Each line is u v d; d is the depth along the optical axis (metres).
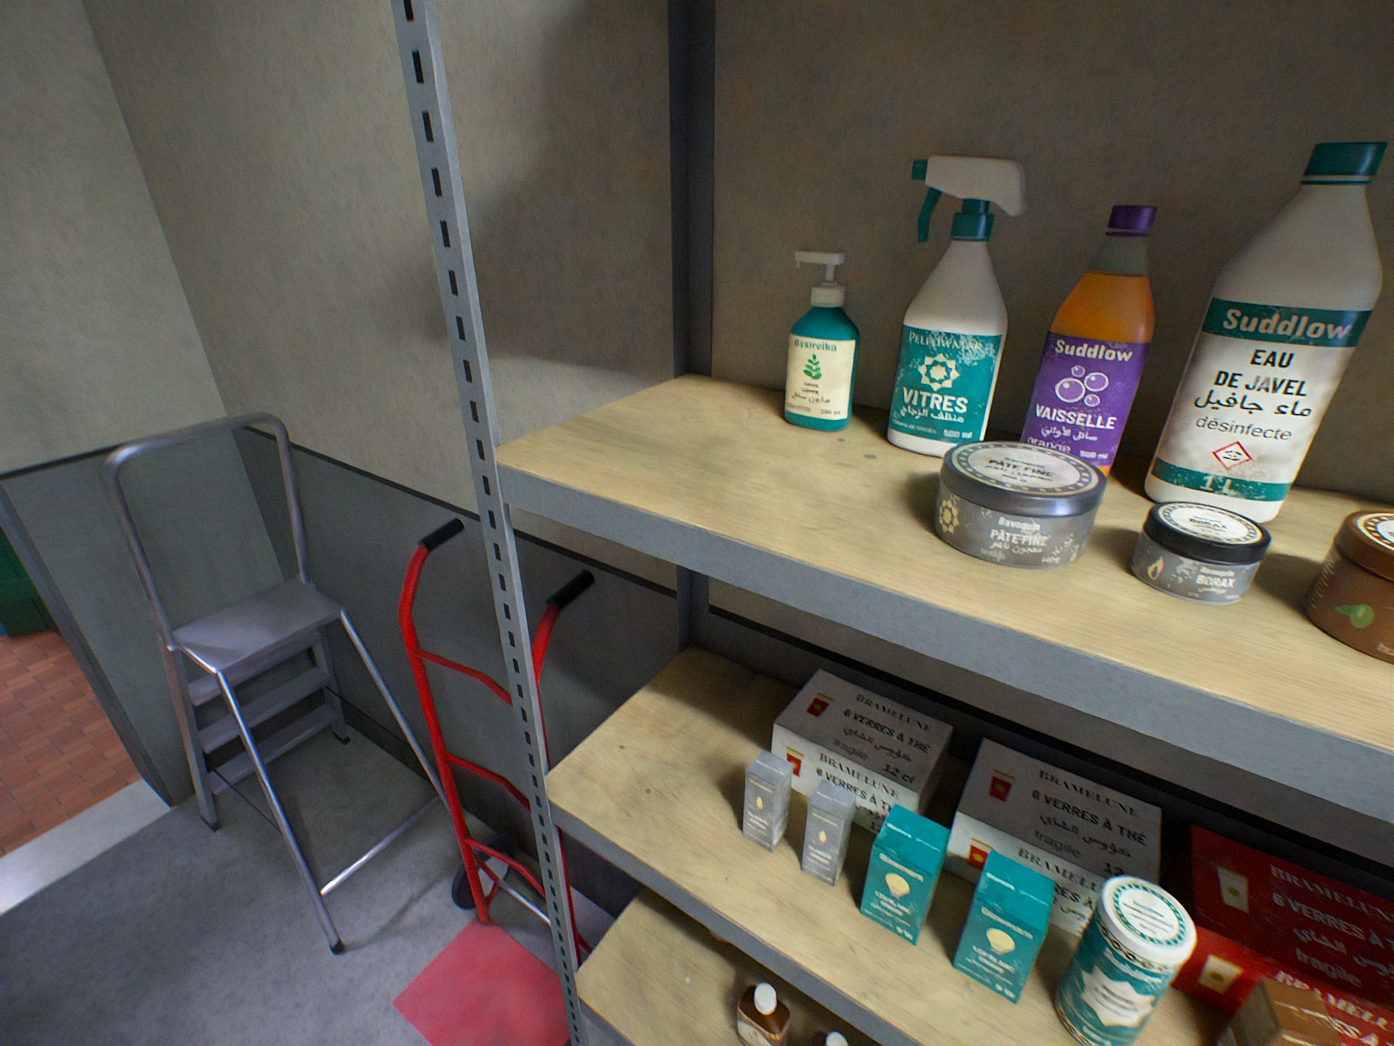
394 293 1.241
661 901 1.223
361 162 1.149
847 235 0.738
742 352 0.872
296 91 1.172
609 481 0.593
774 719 0.984
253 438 1.866
